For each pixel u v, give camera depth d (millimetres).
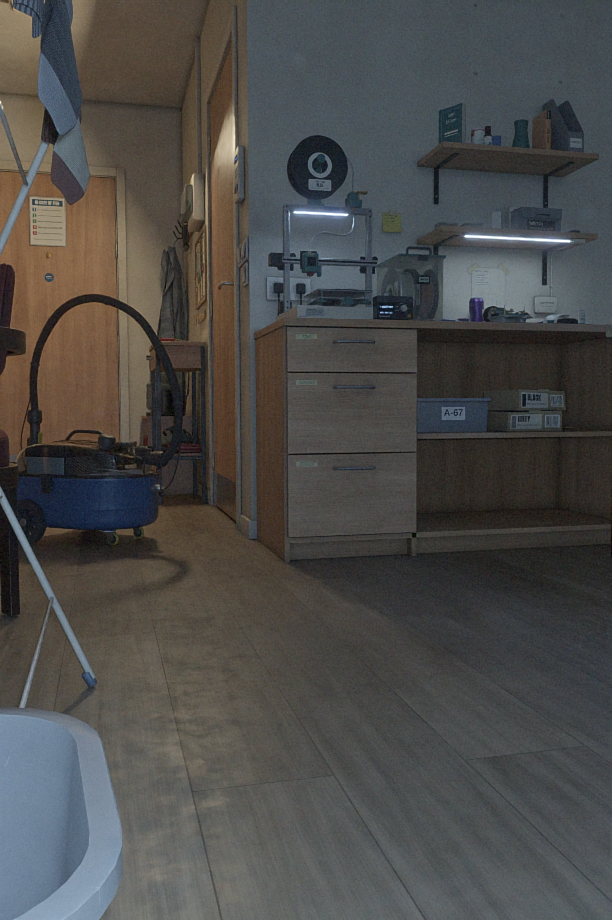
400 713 1299
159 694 1392
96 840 449
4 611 1934
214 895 814
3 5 3990
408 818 965
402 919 774
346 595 2130
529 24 3235
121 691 1408
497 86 3218
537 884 830
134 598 2108
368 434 2615
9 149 5123
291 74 3020
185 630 1798
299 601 2066
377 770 1094
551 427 2870
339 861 874
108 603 2055
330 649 1649
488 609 1973
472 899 805
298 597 2110
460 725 1249
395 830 938
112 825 465
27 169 5142
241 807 994
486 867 861
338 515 2607
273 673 1500
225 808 992
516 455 3292
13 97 5111
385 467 2636
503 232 2992
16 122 5124
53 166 1148
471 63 3186
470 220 3224
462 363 3213
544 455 3322
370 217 2849
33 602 2069
